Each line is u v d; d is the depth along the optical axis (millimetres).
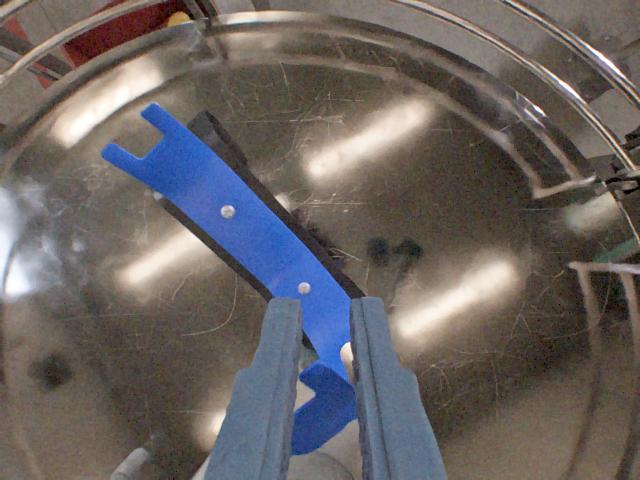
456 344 418
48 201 421
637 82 1166
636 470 425
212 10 415
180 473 451
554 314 410
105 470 455
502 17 1162
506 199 398
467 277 409
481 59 1179
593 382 416
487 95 388
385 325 103
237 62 395
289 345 95
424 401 427
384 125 396
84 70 403
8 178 420
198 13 416
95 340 437
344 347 425
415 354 422
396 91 391
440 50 385
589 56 297
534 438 426
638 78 1164
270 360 88
